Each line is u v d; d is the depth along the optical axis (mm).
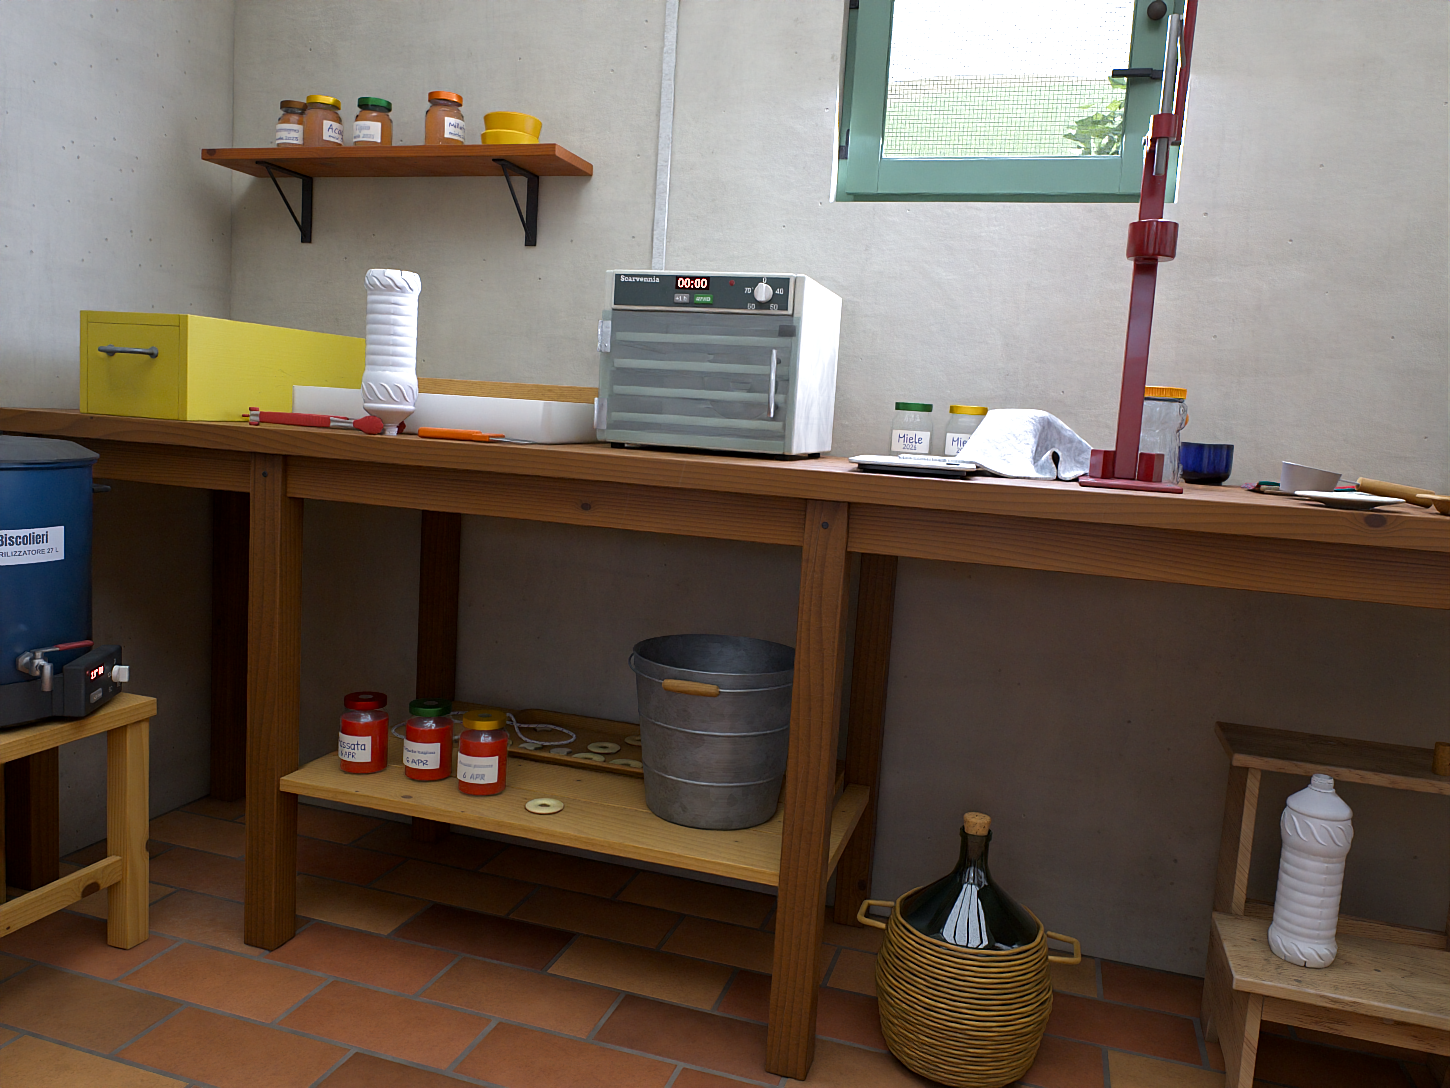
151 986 1694
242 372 1902
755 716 1654
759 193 2047
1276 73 1774
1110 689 1934
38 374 1984
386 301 1671
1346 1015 1416
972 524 1432
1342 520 1271
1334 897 1455
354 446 1664
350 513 2377
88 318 1833
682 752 1667
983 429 1693
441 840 2323
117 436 1800
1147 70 1834
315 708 2449
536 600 2260
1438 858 1802
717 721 1643
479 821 1690
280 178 2358
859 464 1476
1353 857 1840
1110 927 1970
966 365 1960
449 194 2240
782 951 1547
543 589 2253
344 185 2312
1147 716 1920
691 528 1550
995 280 1933
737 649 1900
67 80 1984
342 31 2283
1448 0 1696
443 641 2258
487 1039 1612
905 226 1971
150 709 1784
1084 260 1887
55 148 1974
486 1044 1599
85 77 2019
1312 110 1763
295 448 1697
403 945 1870
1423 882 1811
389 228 2289
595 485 1588
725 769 1663
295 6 2312
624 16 2095
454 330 2264
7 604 1546
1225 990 1606
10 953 1766
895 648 2043
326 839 2292
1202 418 1852
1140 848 1943
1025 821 1999
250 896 1824
